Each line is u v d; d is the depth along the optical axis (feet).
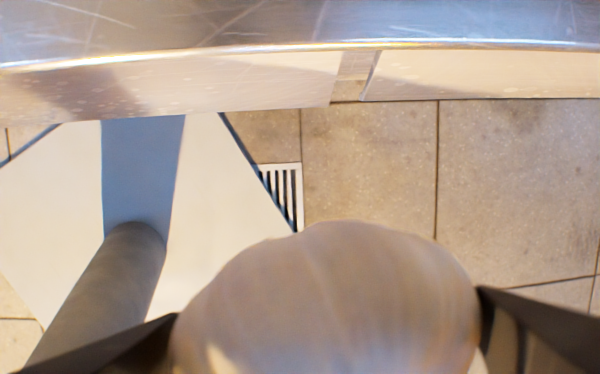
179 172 3.209
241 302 0.232
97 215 3.222
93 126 3.095
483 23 0.587
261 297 0.230
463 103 3.312
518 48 0.603
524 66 0.822
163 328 0.282
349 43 0.582
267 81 0.809
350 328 0.223
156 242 3.162
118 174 3.176
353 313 0.225
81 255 3.272
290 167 3.306
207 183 3.240
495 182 3.456
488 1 0.582
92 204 3.203
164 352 0.280
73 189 3.170
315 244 0.257
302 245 0.261
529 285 3.679
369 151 3.329
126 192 3.206
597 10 0.595
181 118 3.135
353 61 1.287
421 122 3.317
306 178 3.332
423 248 0.271
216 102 0.866
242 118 3.210
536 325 0.213
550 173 3.482
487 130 3.368
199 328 0.249
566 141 3.439
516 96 0.939
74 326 1.997
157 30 0.558
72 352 0.237
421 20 0.581
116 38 0.555
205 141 3.180
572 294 3.734
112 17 0.549
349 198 3.387
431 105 3.298
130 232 3.070
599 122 3.432
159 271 3.030
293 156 3.292
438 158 3.388
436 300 0.238
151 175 3.197
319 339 0.222
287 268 0.241
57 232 3.222
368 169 3.355
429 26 0.583
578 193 3.540
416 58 0.782
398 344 0.220
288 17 0.568
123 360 0.238
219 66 0.751
